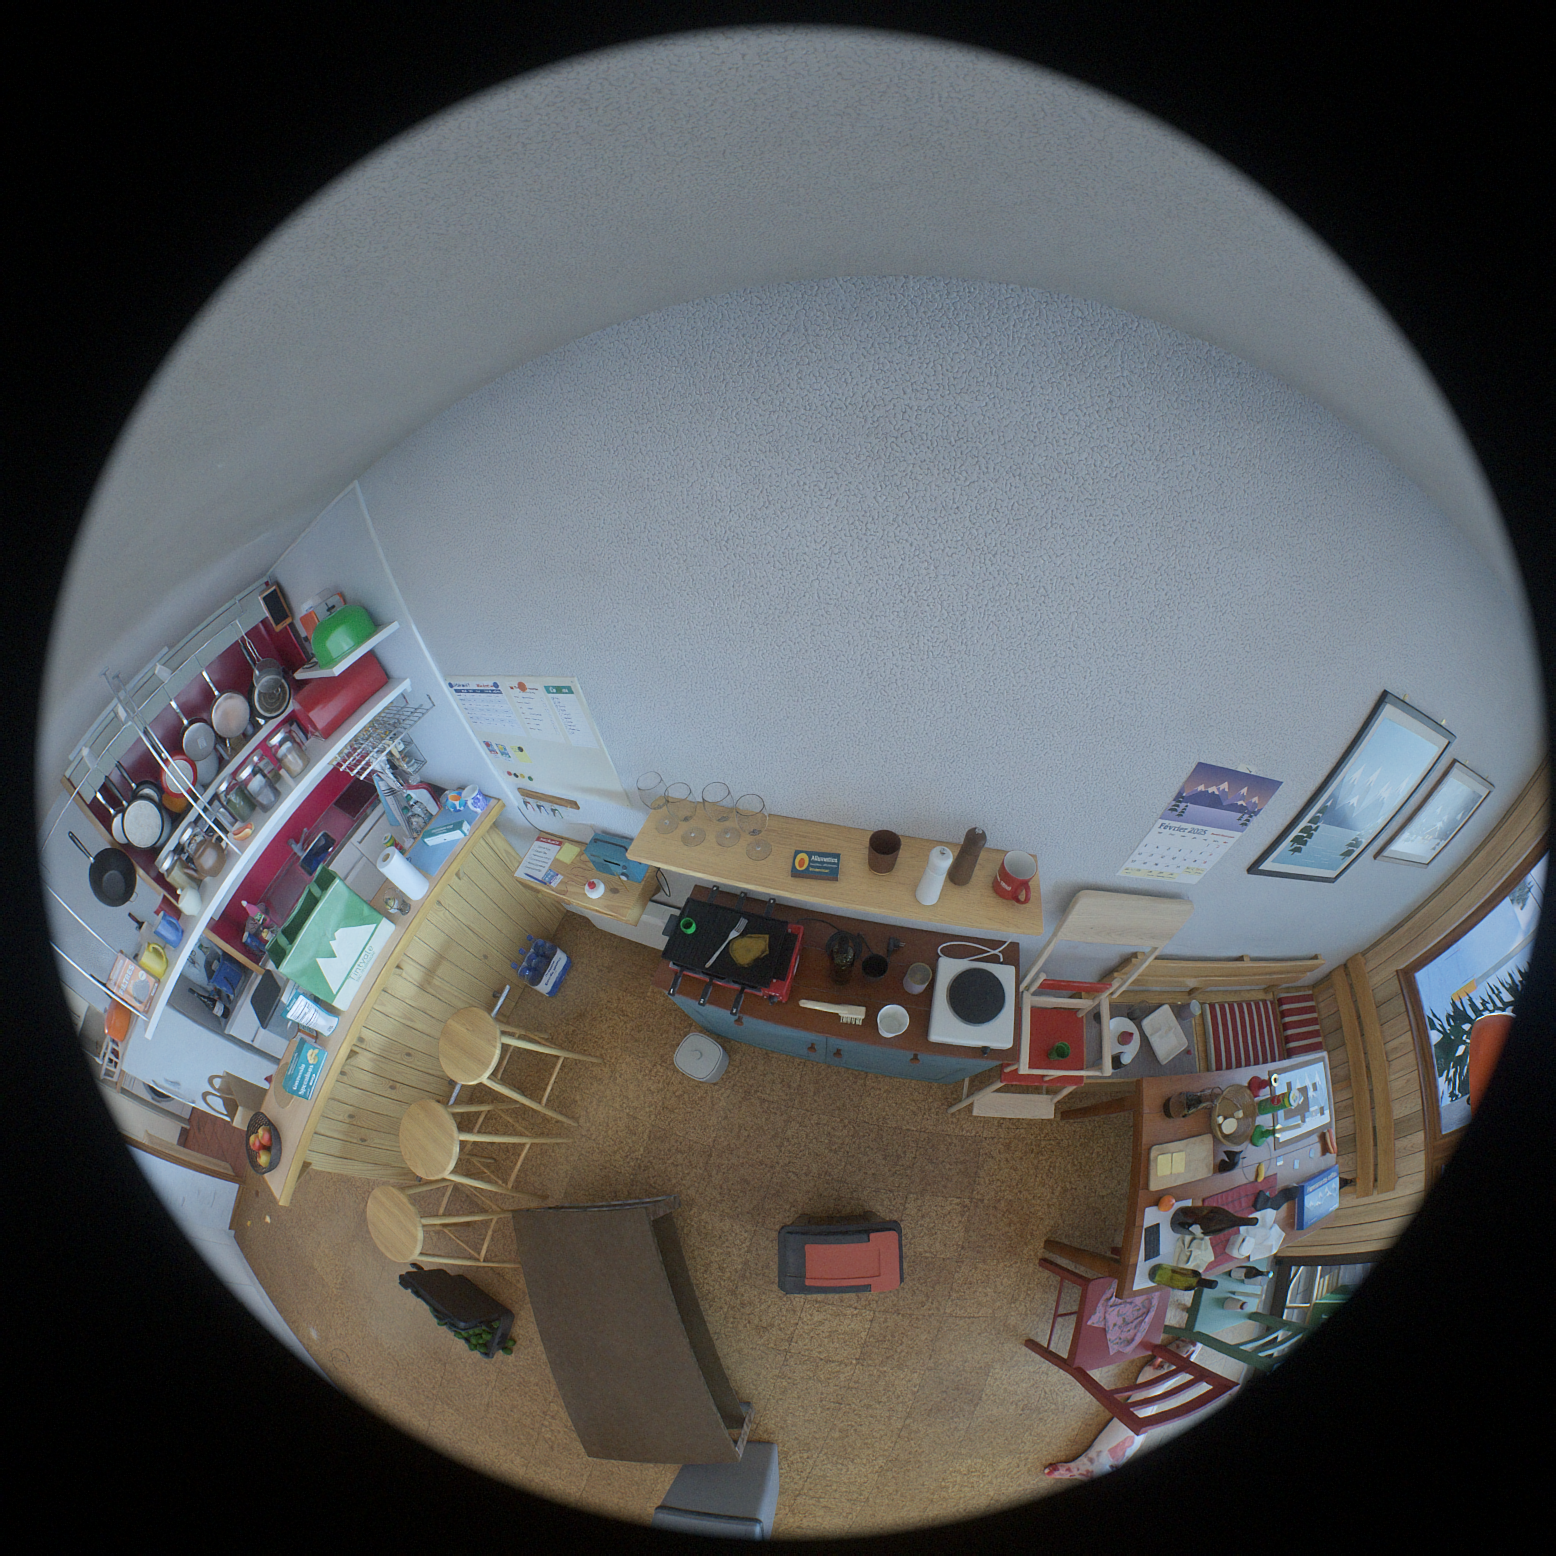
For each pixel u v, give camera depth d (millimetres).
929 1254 1064
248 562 559
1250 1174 527
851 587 654
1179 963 1105
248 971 1021
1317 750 495
